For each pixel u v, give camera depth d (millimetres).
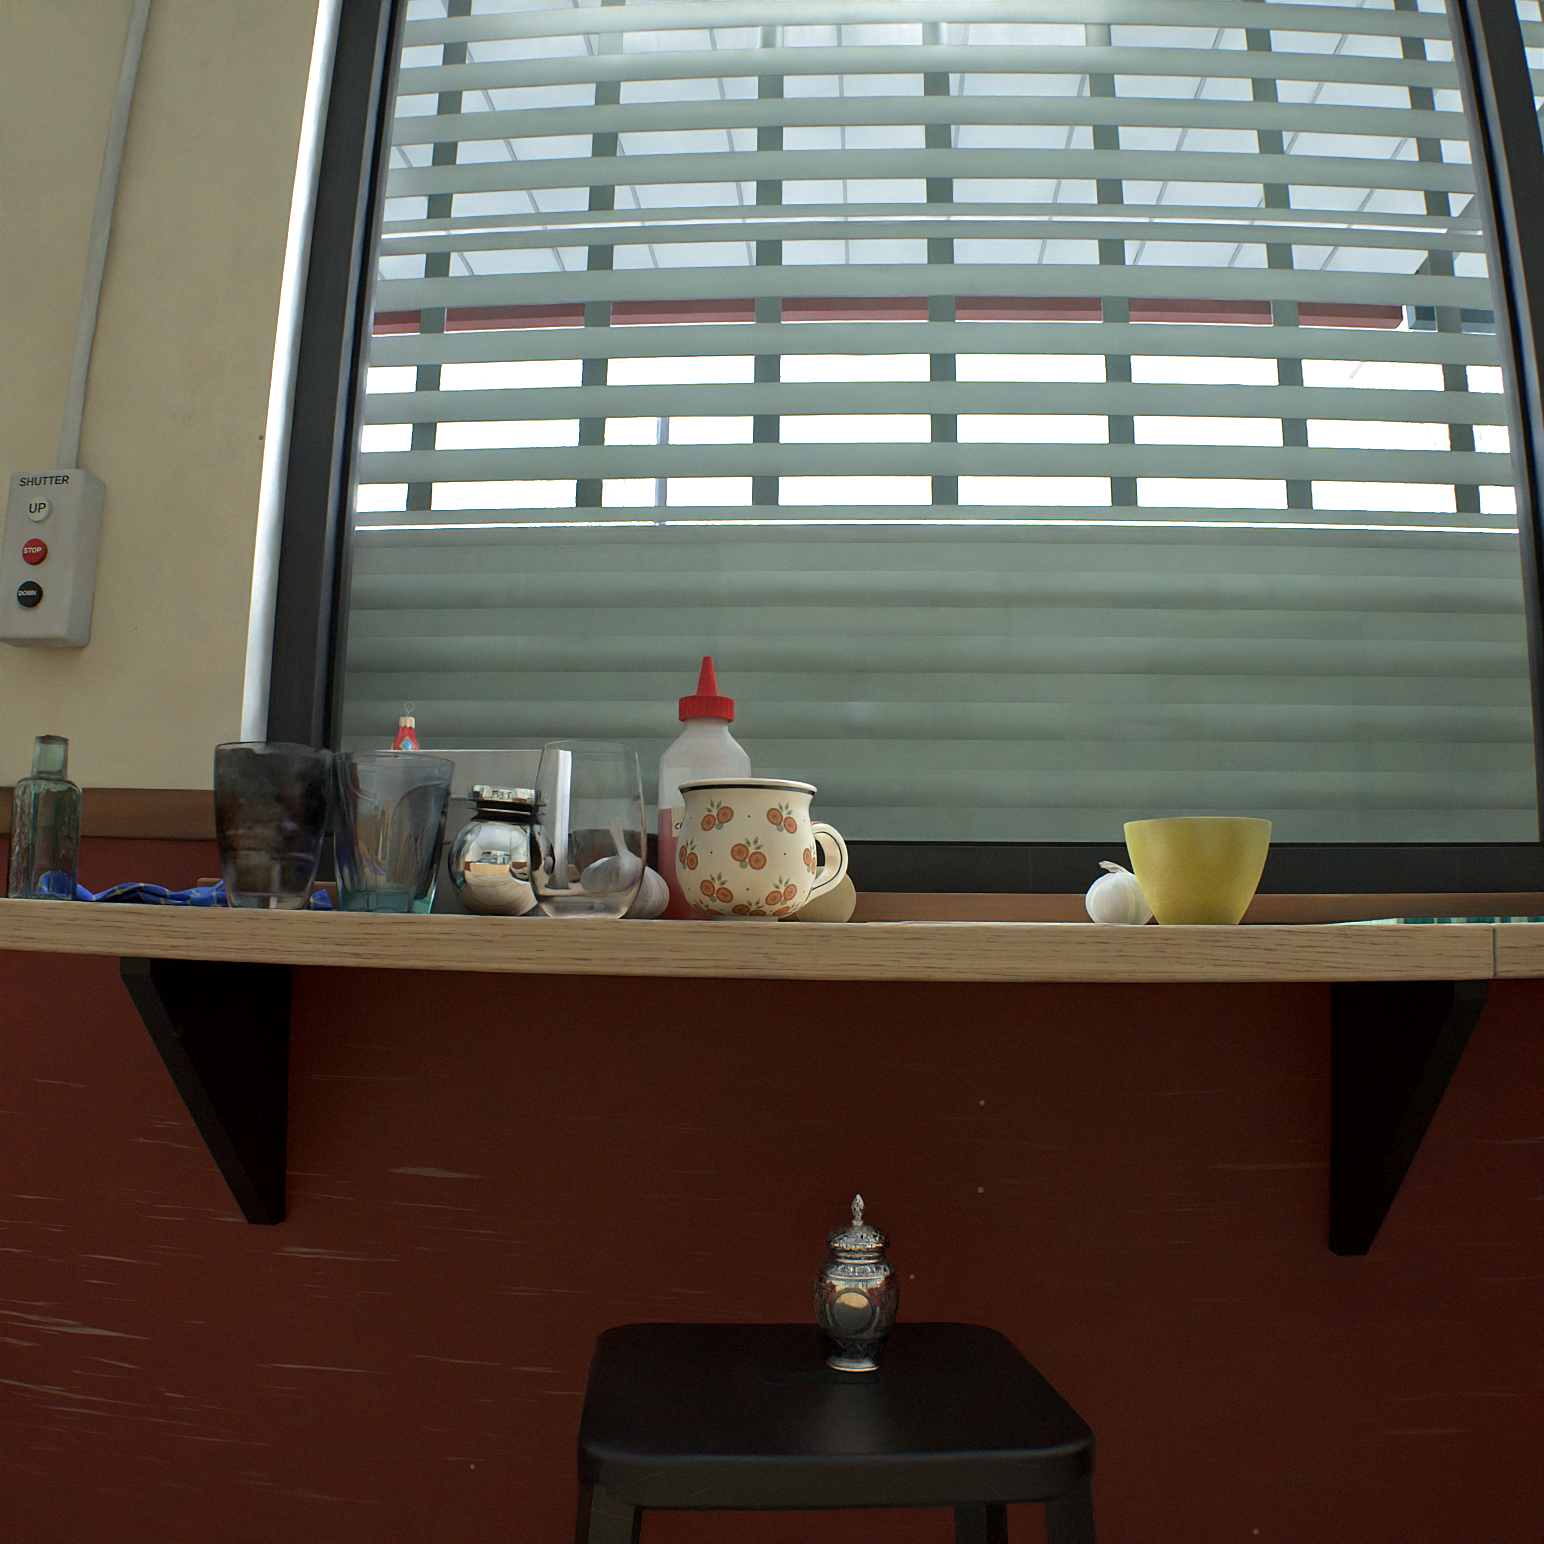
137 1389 1165
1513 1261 1087
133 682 1262
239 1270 1174
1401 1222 1101
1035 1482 677
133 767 1250
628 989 1184
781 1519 1108
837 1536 1102
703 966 881
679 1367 827
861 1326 815
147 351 1312
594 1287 1149
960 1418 733
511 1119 1176
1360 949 849
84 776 1253
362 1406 1149
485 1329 1151
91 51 1375
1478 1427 1069
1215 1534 1076
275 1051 1166
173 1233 1184
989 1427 717
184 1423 1158
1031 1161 1136
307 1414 1151
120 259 1331
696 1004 1177
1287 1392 1089
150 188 1340
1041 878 1223
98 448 1301
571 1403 1136
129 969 953
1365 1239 1060
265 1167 1138
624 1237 1153
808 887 961
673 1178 1158
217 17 1366
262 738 1293
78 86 1369
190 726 1251
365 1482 1139
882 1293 820
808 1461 674
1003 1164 1137
